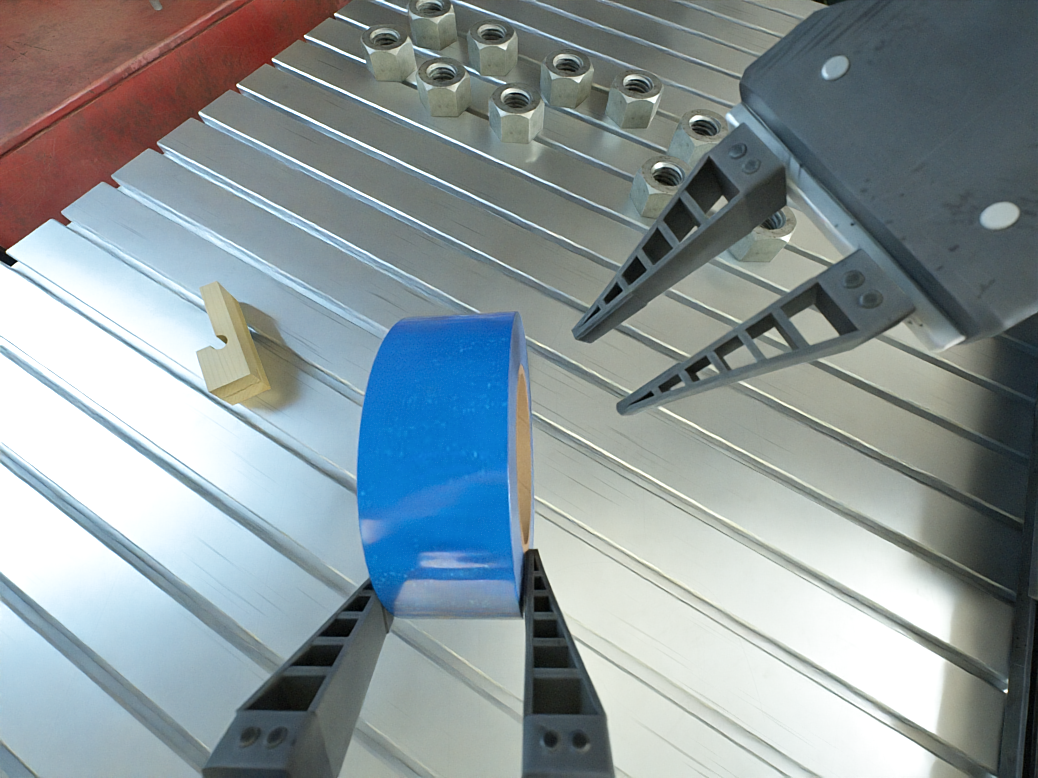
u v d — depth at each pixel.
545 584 0.148
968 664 0.284
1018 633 0.276
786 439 0.329
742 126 0.125
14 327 0.348
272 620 0.271
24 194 0.470
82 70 0.479
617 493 0.309
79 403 0.333
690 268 0.151
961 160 0.096
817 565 0.294
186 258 0.380
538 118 0.440
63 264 0.373
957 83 0.097
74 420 0.319
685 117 0.426
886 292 0.105
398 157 0.437
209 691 0.256
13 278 0.366
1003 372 0.358
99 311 0.356
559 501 0.306
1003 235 0.092
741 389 0.355
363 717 0.253
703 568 0.291
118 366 0.337
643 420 0.332
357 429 0.323
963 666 0.283
